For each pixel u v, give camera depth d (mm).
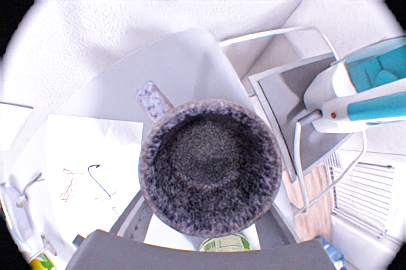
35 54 82
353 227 789
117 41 183
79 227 155
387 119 56
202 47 167
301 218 1141
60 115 155
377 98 59
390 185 424
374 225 581
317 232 1160
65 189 155
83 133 157
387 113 50
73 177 155
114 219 160
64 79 172
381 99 54
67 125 156
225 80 169
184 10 186
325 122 152
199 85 167
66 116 156
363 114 74
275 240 61
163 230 165
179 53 166
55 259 147
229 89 169
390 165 430
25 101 123
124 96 162
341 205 1076
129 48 217
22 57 64
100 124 160
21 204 130
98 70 220
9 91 74
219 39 324
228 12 227
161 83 165
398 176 387
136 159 163
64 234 153
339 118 111
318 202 1152
